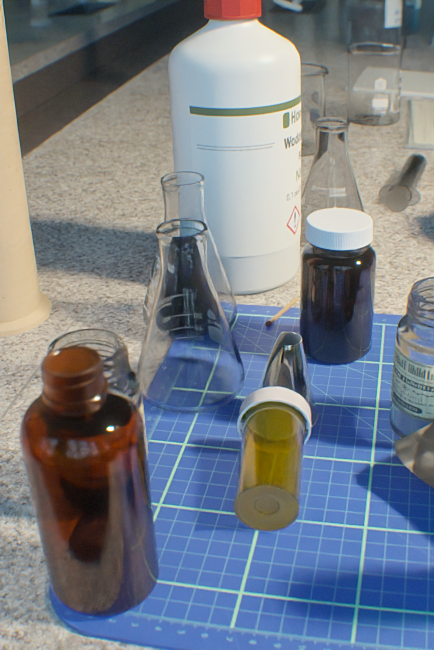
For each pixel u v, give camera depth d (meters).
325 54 1.425
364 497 0.397
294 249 0.606
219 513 0.392
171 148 0.935
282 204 0.575
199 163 0.558
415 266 0.634
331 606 0.336
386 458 0.423
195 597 0.344
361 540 0.371
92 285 0.626
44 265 0.662
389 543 0.368
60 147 0.961
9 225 0.536
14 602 0.347
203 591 0.347
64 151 0.945
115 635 0.327
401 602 0.336
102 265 0.657
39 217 0.759
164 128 1.014
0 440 0.454
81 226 0.734
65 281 0.634
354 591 0.343
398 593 0.340
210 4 0.531
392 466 0.417
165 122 1.039
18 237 0.545
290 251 0.601
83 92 1.666
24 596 0.350
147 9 2.195
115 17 1.969
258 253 0.583
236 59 0.520
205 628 0.329
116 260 0.665
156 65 1.382
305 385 0.442
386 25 1.379
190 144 0.557
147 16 2.201
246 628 0.328
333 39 1.567
